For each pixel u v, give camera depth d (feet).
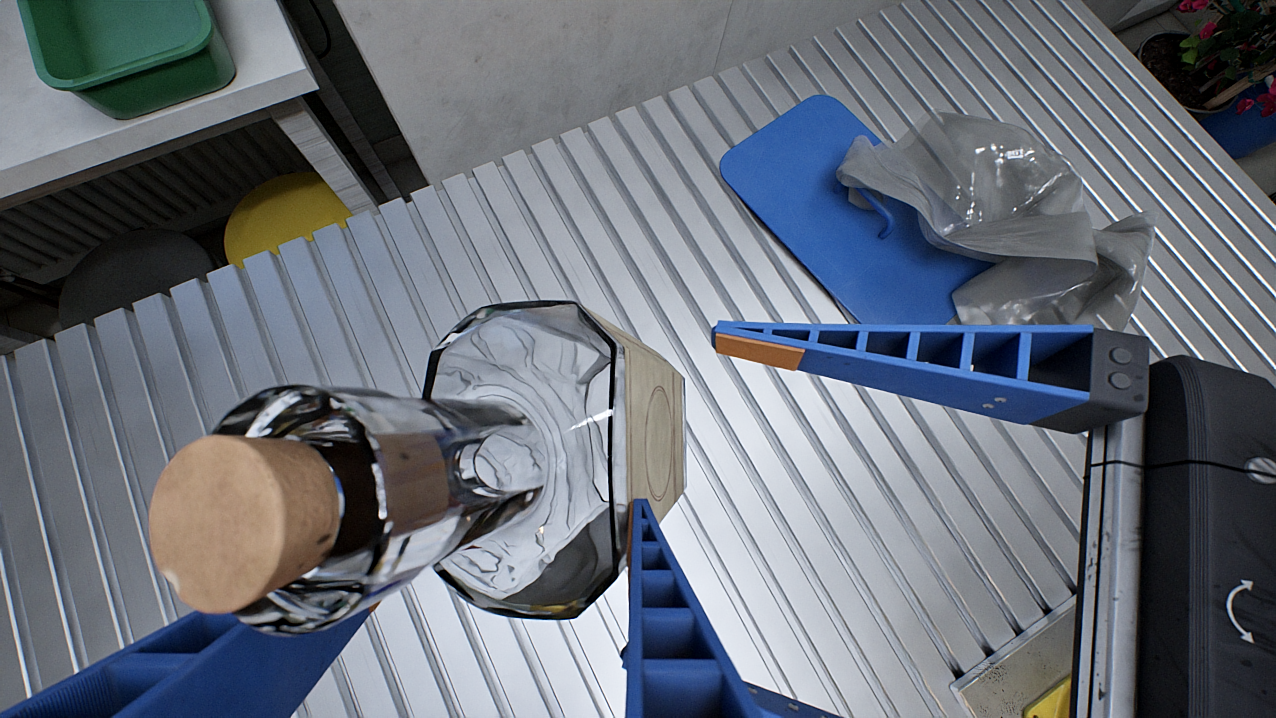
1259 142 4.786
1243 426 0.350
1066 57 2.026
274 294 1.557
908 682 1.358
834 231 1.700
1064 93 1.977
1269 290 1.781
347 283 1.581
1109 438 0.410
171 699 0.216
